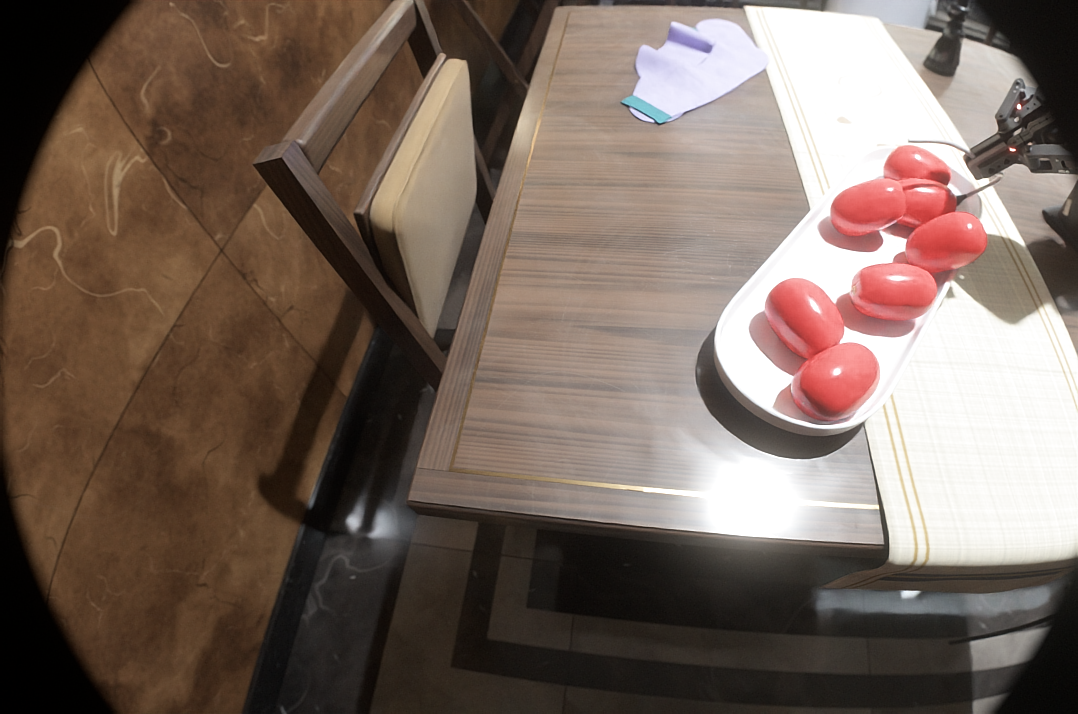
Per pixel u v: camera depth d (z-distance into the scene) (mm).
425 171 547
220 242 746
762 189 512
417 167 528
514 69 1373
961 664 840
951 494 322
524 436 376
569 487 352
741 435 364
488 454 371
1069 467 320
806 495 335
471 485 358
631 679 901
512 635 960
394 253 521
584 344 419
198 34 632
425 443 379
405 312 587
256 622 871
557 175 547
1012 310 404
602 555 1033
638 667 911
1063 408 347
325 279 1053
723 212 496
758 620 938
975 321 401
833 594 949
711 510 335
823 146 547
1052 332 387
